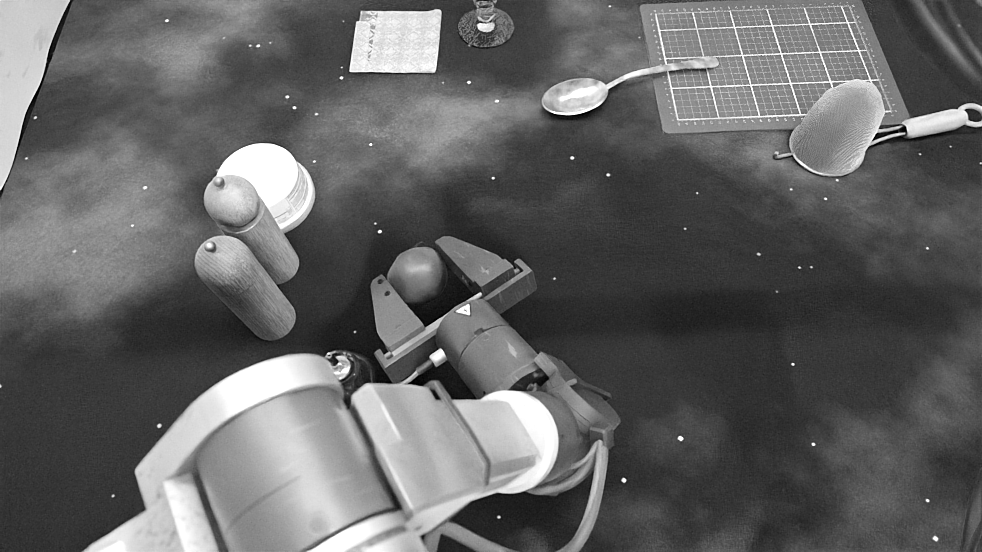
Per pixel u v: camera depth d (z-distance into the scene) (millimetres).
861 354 649
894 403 626
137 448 625
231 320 683
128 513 598
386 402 258
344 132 792
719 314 673
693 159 762
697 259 702
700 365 648
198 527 234
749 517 583
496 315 522
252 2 899
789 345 656
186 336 676
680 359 652
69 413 642
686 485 597
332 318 681
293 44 861
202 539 232
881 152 760
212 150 785
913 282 684
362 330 674
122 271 713
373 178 760
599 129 785
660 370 647
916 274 688
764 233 715
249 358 663
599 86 797
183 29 879
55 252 726
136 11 897
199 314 687
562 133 784
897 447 608
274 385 233
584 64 833
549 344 662
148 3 903
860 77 809
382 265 708
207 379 654
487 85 821
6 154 774
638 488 597
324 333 674
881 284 683
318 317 682
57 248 728
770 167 754
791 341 657
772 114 786
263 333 652
